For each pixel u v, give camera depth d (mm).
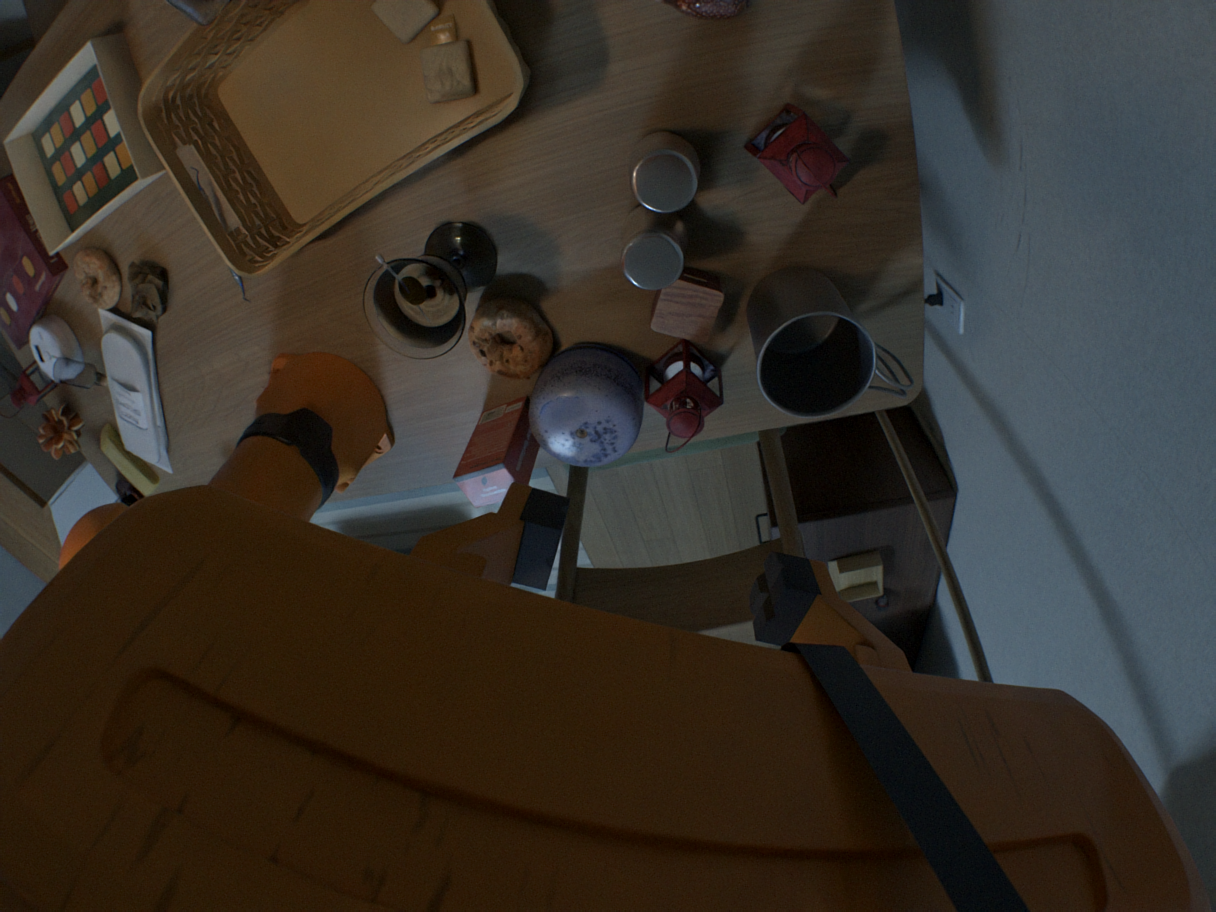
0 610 1855
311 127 428
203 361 621
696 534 1754
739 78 384
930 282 953
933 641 1265
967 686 86
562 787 56
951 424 994
